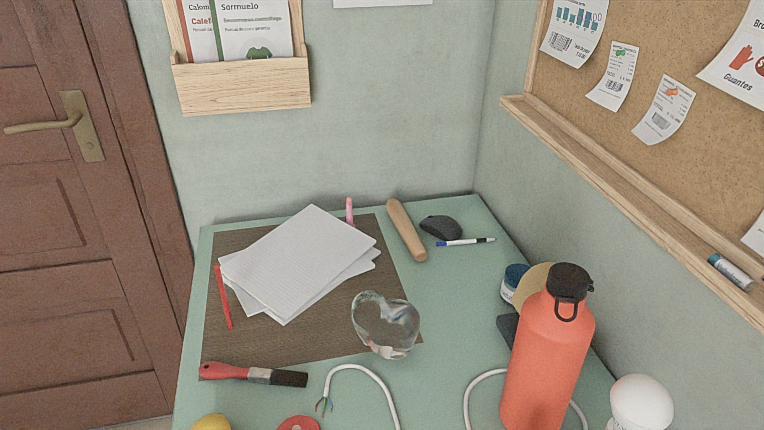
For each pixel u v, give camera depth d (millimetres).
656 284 686
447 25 1070
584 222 836
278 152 1145
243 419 725
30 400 1393
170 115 1044
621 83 693
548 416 655
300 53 1025
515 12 982
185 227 1197
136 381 1443
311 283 941
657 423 485
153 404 1511
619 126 710
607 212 773
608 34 710
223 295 827
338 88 1093
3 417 1405
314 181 1208
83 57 947
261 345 842
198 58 979
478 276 995
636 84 667
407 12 1036
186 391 765
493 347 841
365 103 1126
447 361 816
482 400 754
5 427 1428
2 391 1368
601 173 719
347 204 1095
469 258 1043
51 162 1055
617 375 797
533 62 911
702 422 634
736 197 539
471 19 1074
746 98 493
